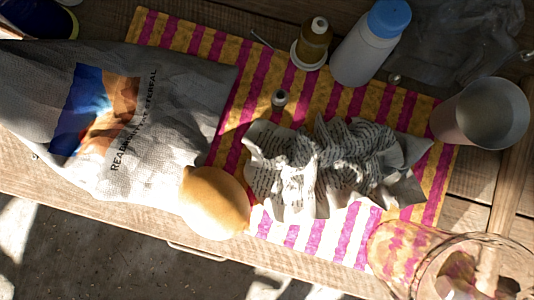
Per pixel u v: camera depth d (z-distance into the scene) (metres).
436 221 0.355
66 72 0.318
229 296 1.192
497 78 0.287
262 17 0.370
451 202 0.360
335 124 0.343
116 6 0.371
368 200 0.322
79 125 0.343
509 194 0.338
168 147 0.330
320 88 0.361
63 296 1.193
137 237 1.202
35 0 0.300
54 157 0.322
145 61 0.346
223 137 0.359
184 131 0.336
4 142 0.364
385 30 0.258
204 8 0.370
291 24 0.371
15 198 1.209
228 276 1.195
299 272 0.358
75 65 0.326
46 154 0.318
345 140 0.318
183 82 0.328
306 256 0.358
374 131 0.317
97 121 0.352
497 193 0.347
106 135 0.330
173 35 0.364
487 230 0.350
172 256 1.199
